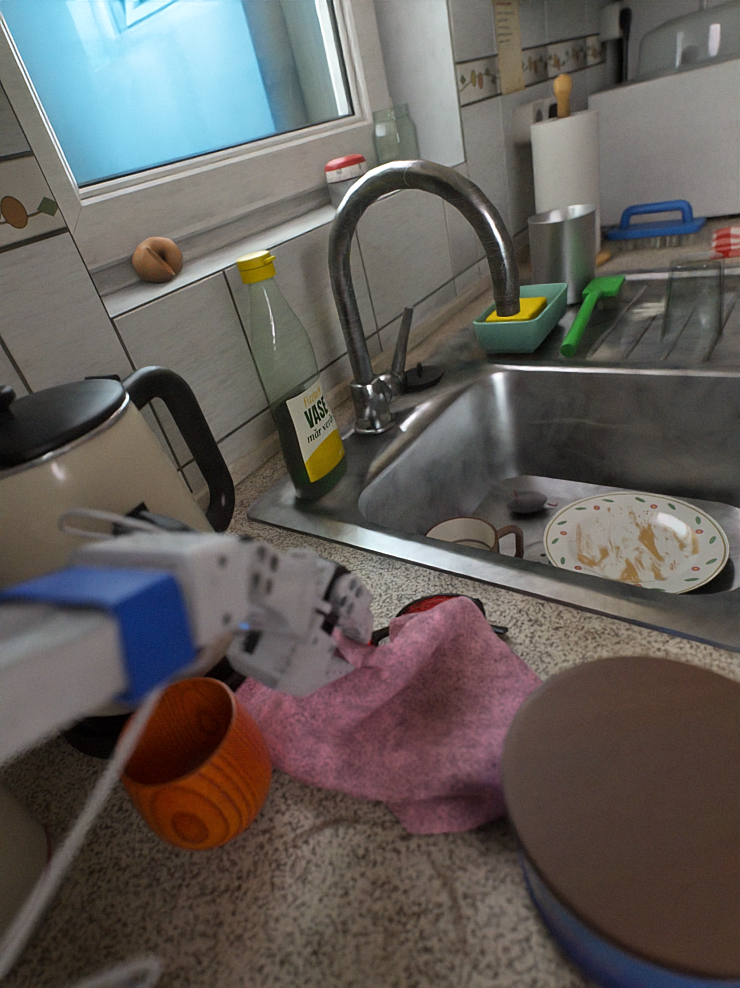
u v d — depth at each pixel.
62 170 0.605
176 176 0.711
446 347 0.897
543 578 0.441
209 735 0.368
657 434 0.700
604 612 0.401
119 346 0.561
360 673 0.353
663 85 1.058
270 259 0.509
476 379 0.772
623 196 1.193
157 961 0.164
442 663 0.361
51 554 0.331
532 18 1.113
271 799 0.347
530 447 0.813
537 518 0.760
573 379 0.726
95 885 0.328
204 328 0.634
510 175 1.143
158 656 0.167
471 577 0.462
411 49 0.961
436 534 0.644
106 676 0.151
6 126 0.458
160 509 0.366
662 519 0.686
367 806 0.330
